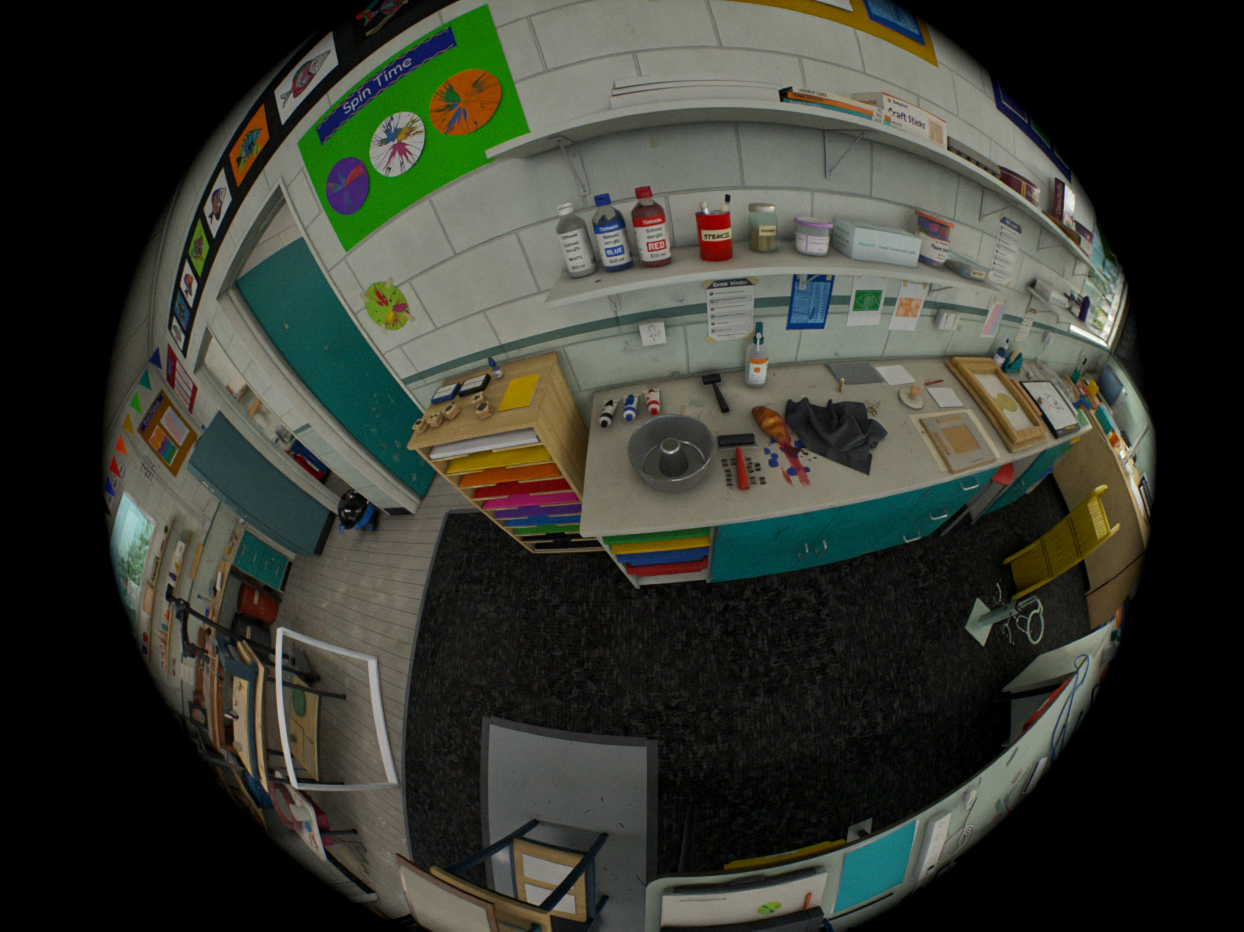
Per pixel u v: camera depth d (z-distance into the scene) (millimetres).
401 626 1430
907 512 806
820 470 723
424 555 1740
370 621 1467
